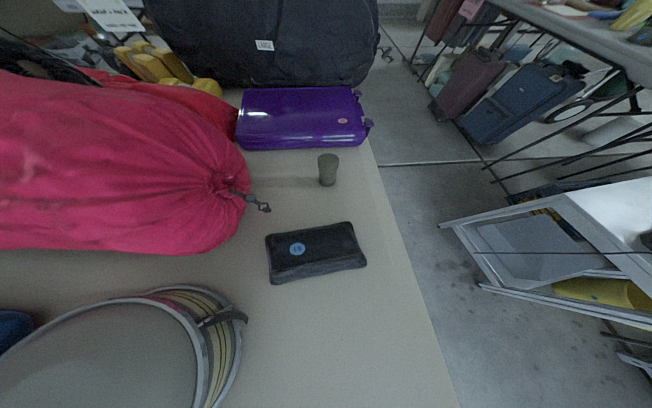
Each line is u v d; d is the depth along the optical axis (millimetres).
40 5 2000
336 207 276
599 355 729
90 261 230
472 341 747
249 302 209
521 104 1015
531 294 628
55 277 220
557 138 1419
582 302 519
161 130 129
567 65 909
